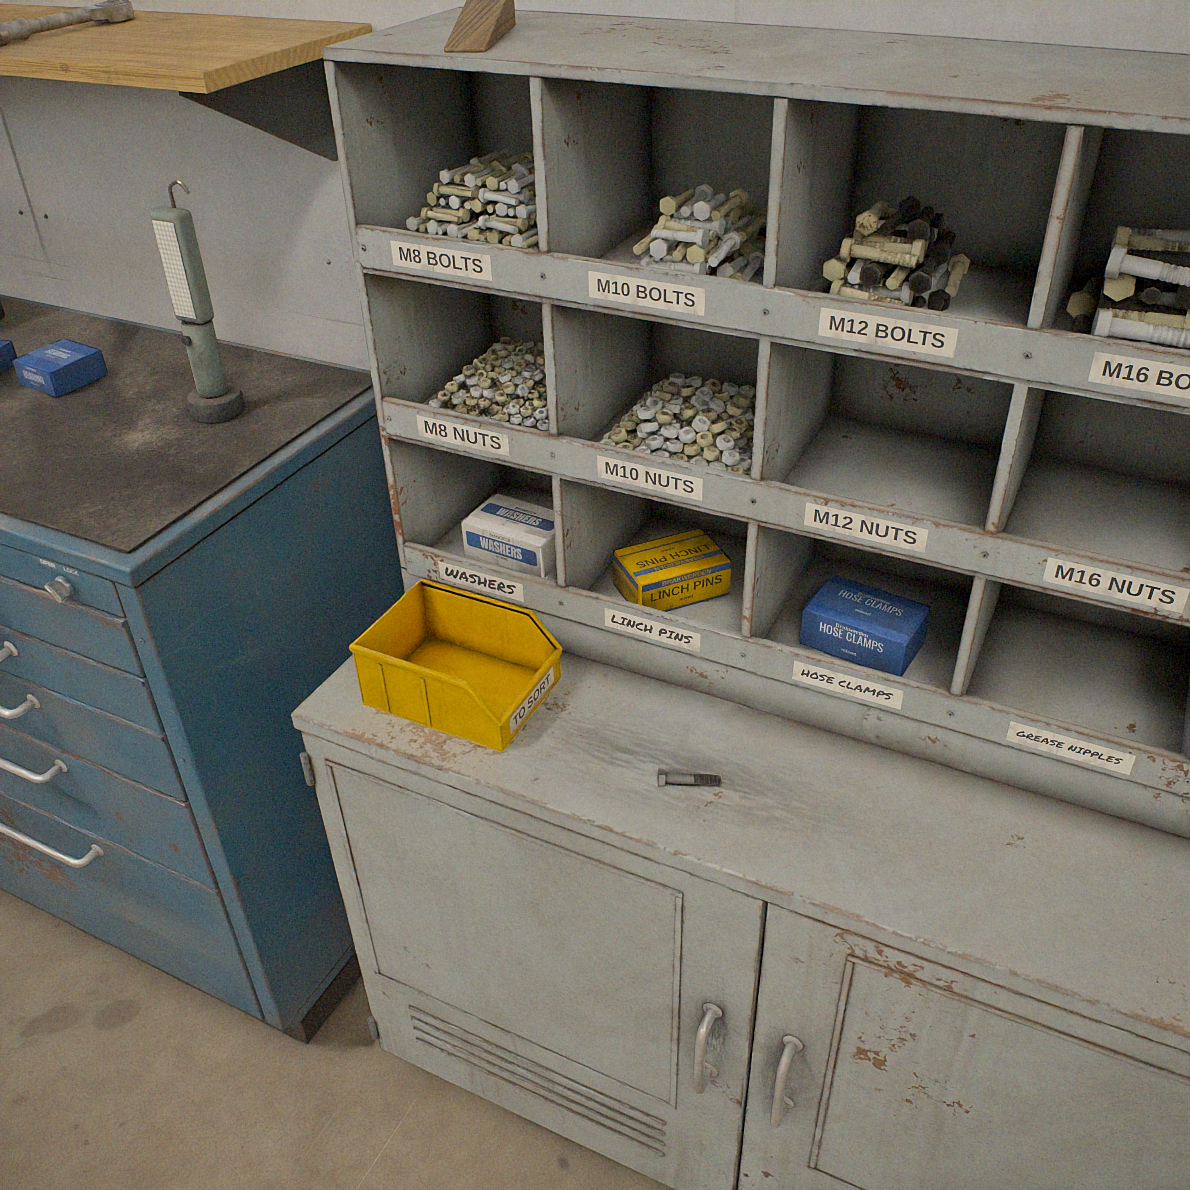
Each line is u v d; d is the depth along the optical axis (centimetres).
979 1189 120.7
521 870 126.7
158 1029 186.0
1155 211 104.4
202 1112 174.1
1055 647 127.2
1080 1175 111.7
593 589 138.3
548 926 130.6
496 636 134.7
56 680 141.7
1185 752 109.7
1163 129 79.6
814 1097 125.2
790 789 118.6
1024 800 116.5
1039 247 110.9
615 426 128.3
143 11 149.5
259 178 157.6
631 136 118.0
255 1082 178.1
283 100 136.7
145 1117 173.5
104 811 156.8
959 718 115.8
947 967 103.9
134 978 194.2
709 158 121.1
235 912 155.7
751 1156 138.6
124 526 126.3
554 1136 170.0
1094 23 103.2
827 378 125.9
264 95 133.7
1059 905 105.6
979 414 123.1
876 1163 126.9
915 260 99.2
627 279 105.4
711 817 115.6
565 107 104.1
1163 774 108.4
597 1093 146.9
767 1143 135.2
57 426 146.8
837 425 129.2
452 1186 164.1
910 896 106.9
